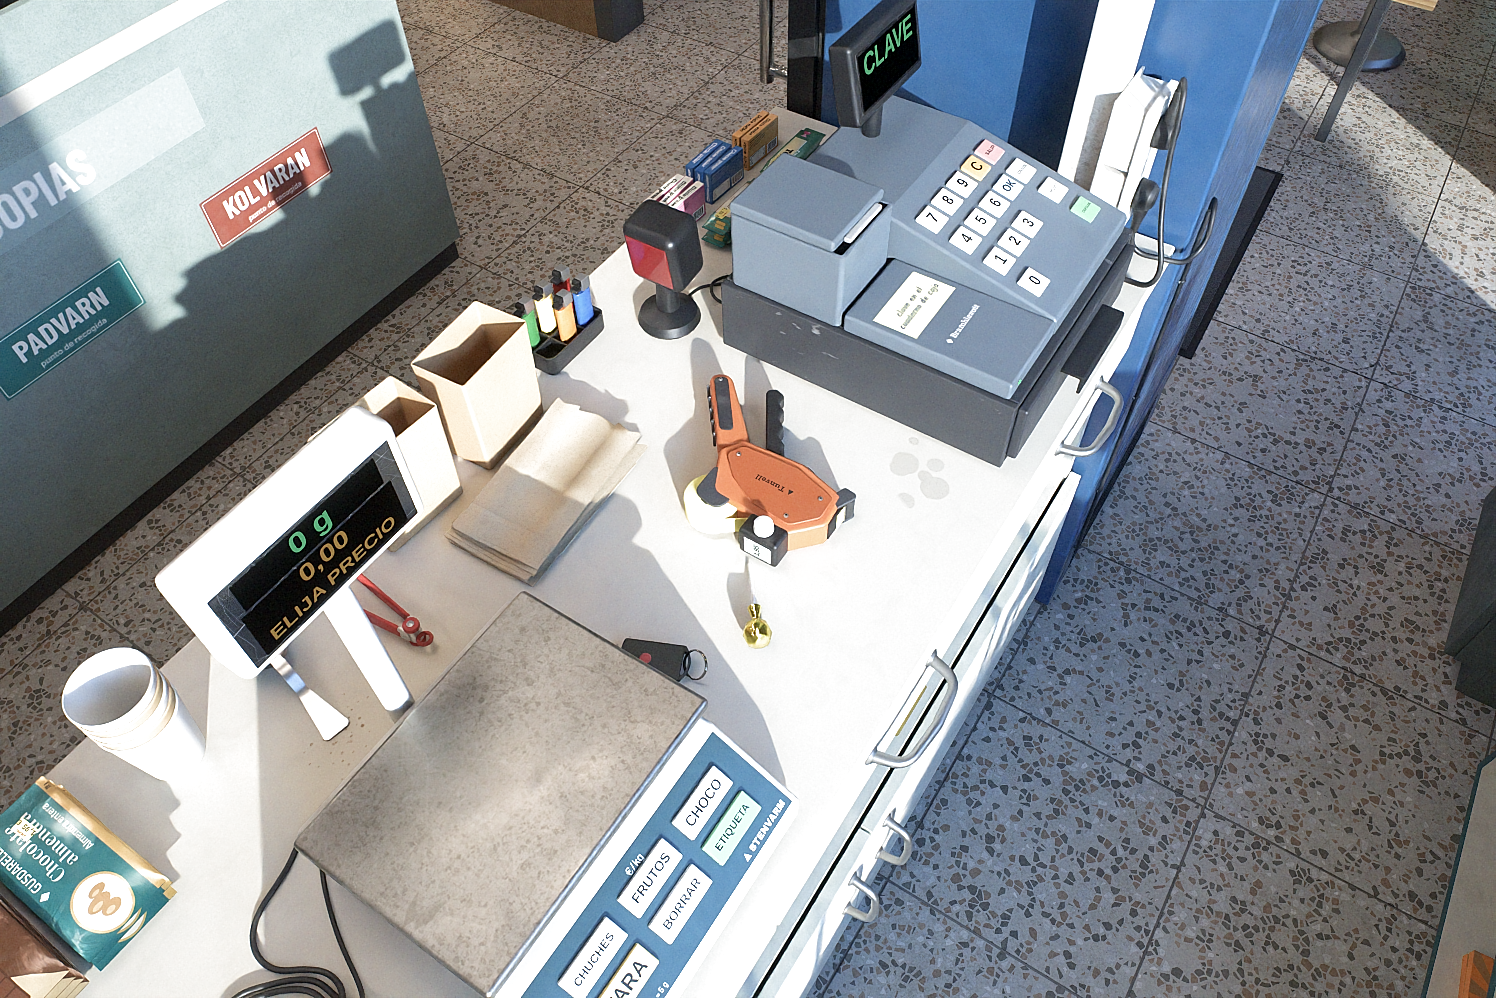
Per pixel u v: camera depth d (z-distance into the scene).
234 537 0.638
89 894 0.830
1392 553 2.122
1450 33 3.355
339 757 0.935
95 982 0.820
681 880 0.805
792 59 1.491
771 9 1.480
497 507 1.073
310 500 0.661
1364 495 2.213
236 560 0.630
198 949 0.835
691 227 1.151
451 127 3.106
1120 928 1.688
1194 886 1.726
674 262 1.156
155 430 2.134
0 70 1.600
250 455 2.338
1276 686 1.946
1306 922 1.686
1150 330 1.464
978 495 1.102
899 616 1.014
